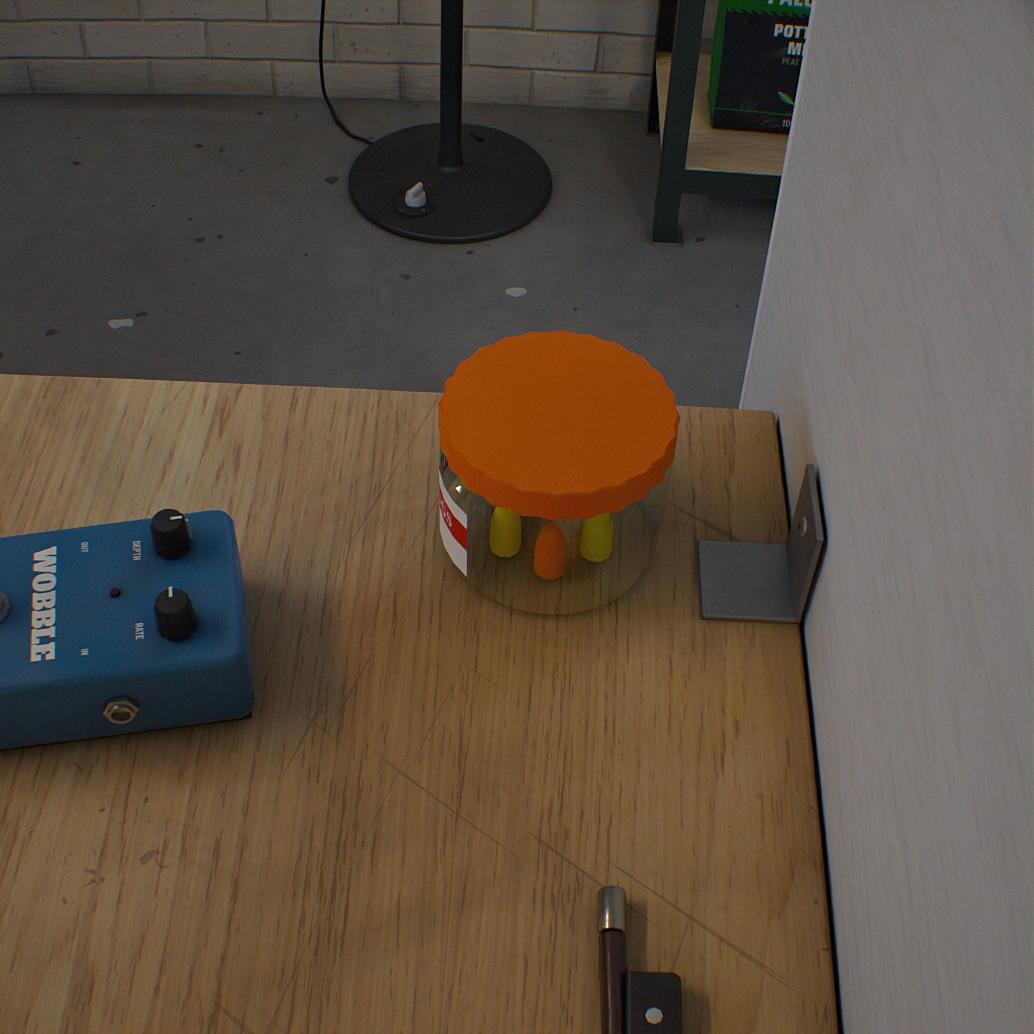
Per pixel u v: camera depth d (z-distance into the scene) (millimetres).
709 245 2153
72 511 577
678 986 433
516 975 447
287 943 451
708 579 560
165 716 492
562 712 518
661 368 1953
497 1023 435
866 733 441
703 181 2063
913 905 373
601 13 2277
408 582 558
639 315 2030
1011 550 315
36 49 2350
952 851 343
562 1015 438
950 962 336
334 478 595
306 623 542
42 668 471
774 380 650
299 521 578
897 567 416
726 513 589
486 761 503
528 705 520
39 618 486
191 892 462
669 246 2147
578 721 516
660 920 462
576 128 2369
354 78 2386
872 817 425
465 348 1968
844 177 512
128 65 2374
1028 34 311
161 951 447
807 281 579
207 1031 429
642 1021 424
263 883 466
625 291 2067
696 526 583
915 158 412
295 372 1923
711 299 2062
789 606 552
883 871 407
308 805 487
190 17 2303
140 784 490
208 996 437
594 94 2393
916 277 408
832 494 513
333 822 483
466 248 2126
